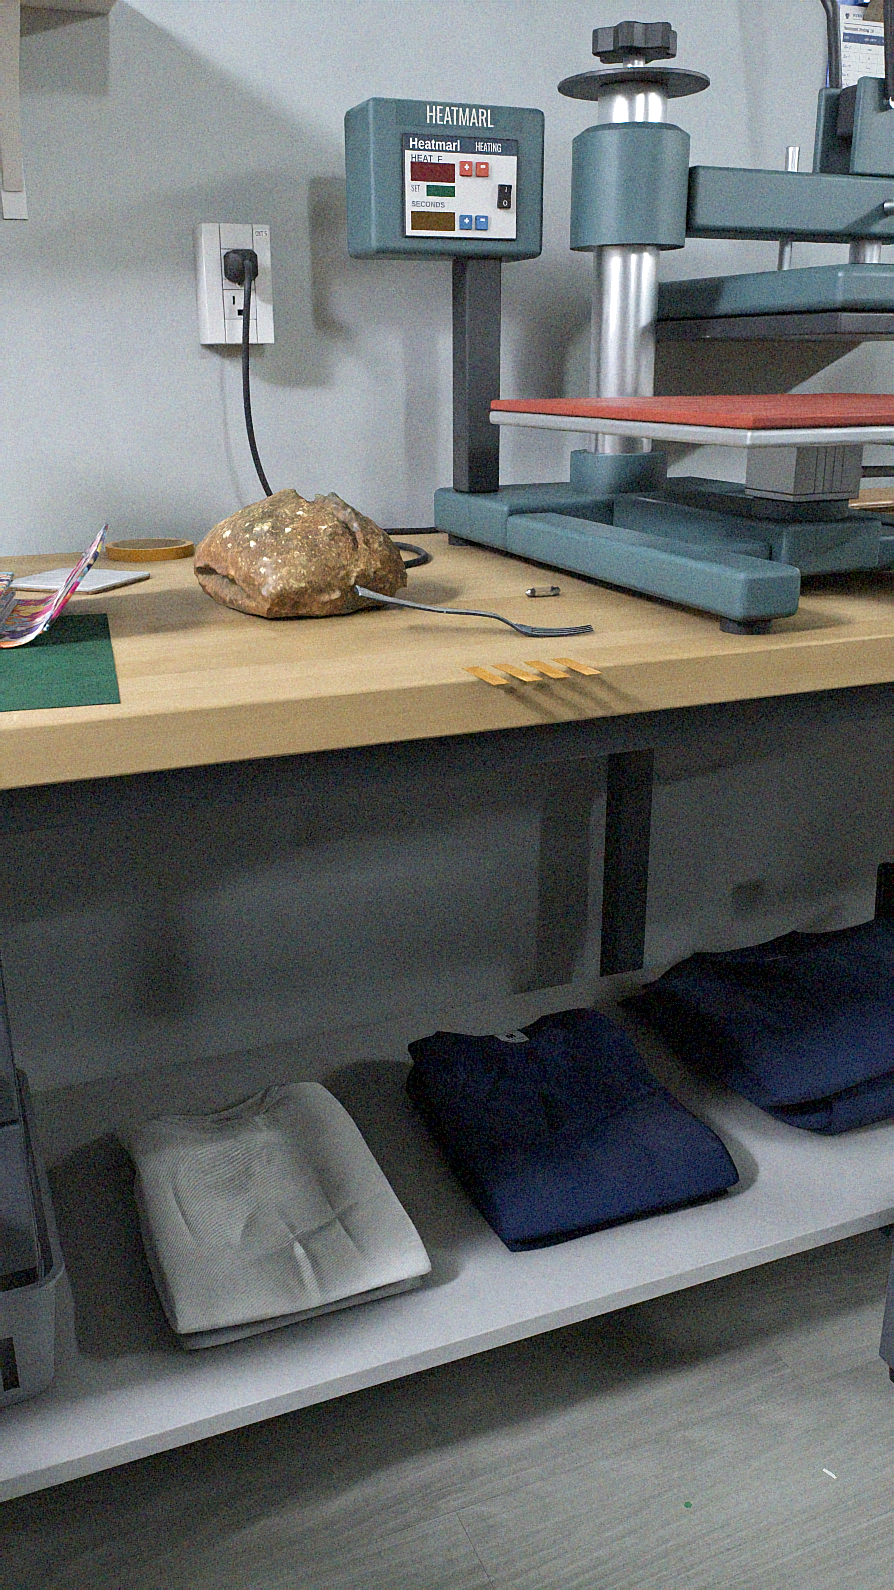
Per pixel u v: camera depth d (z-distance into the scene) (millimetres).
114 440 1369
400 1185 1286
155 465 1393
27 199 1270
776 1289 1426
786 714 966
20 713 736
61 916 1506
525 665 843
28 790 764
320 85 1341
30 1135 1166
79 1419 1004
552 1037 1435
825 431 838
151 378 1365
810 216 1319
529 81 1423
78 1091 1457
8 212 1264
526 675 815
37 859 1474
